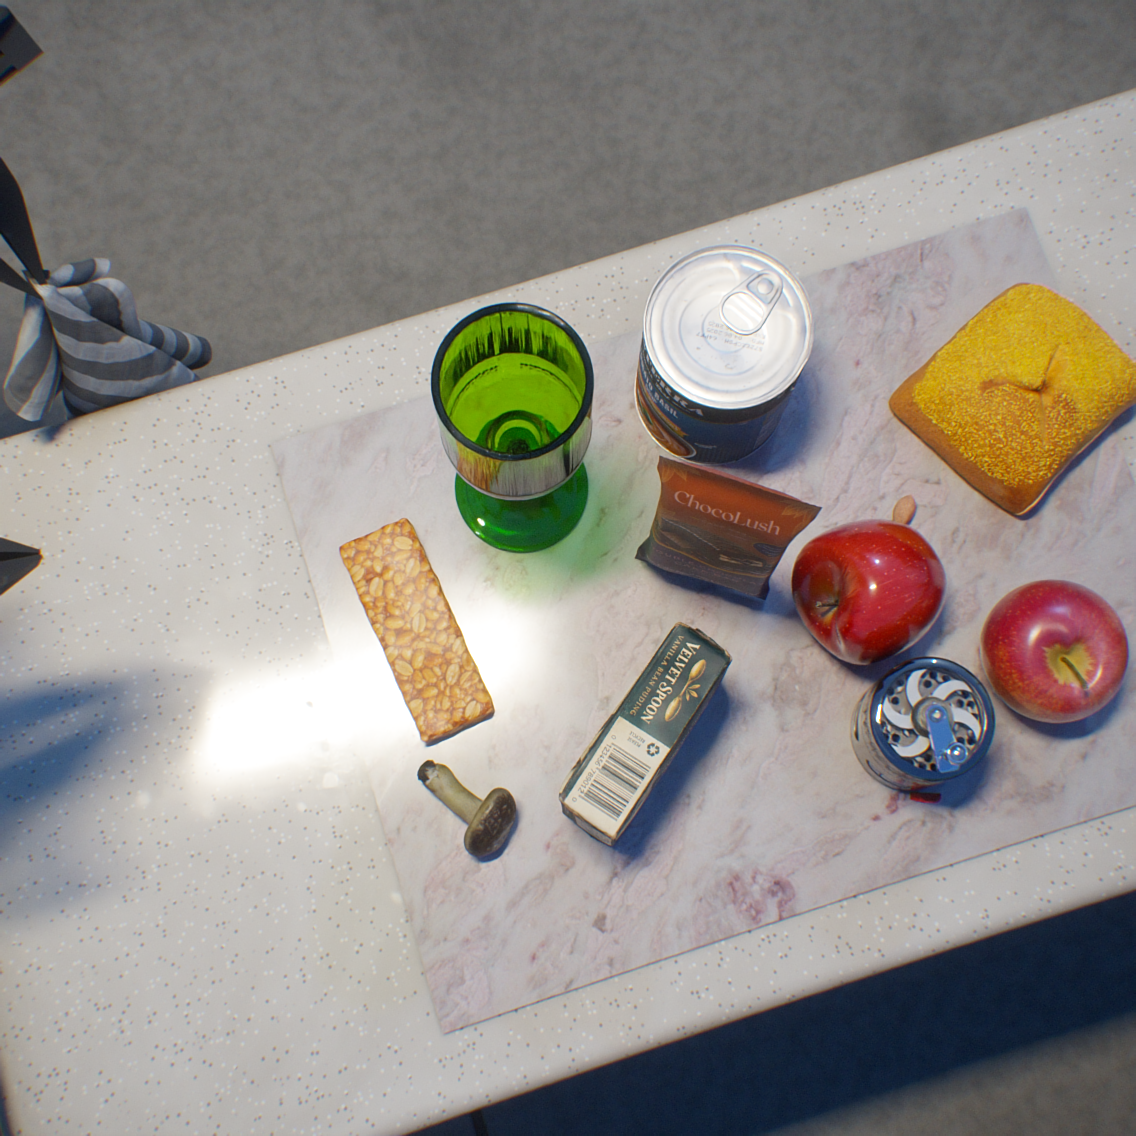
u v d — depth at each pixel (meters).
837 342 1.024
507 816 0.943
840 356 1.022
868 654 0.933
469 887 0.961
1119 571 0.997
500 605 0.993
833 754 0.976
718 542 0.873
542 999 0.949
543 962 0.953
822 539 0.943
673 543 0.907
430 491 1.006
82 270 0.937
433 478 1.008
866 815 0.969
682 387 0.904
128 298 0.966
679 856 0.965
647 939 0.956
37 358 0.945
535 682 0.984
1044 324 0.977
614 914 0.958
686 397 0.900
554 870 0.963
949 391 0.976
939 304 1.029
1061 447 0.970
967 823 0.968
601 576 0.996
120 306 0.965
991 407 0.968
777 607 0.993
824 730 0.979
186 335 1.105
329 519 1.003
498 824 0.940
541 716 0.980
